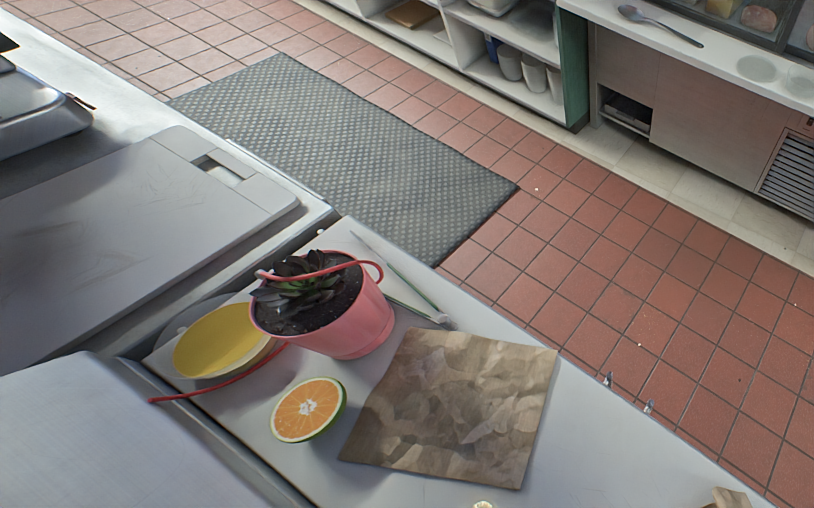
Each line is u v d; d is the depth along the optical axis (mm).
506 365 650
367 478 570
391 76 2311
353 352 626
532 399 630
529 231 1836
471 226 1820
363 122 2101
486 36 2147
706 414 1480
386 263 738
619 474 590
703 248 1856
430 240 1767
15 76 810
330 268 556
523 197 1935
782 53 1427
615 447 607
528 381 643
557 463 592
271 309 551
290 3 2574
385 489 565
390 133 2076
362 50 2406
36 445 500
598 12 1480
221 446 558
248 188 787
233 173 817
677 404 1490
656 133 1991
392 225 1794
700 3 1585
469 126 2155
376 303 611
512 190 1943
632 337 1609
